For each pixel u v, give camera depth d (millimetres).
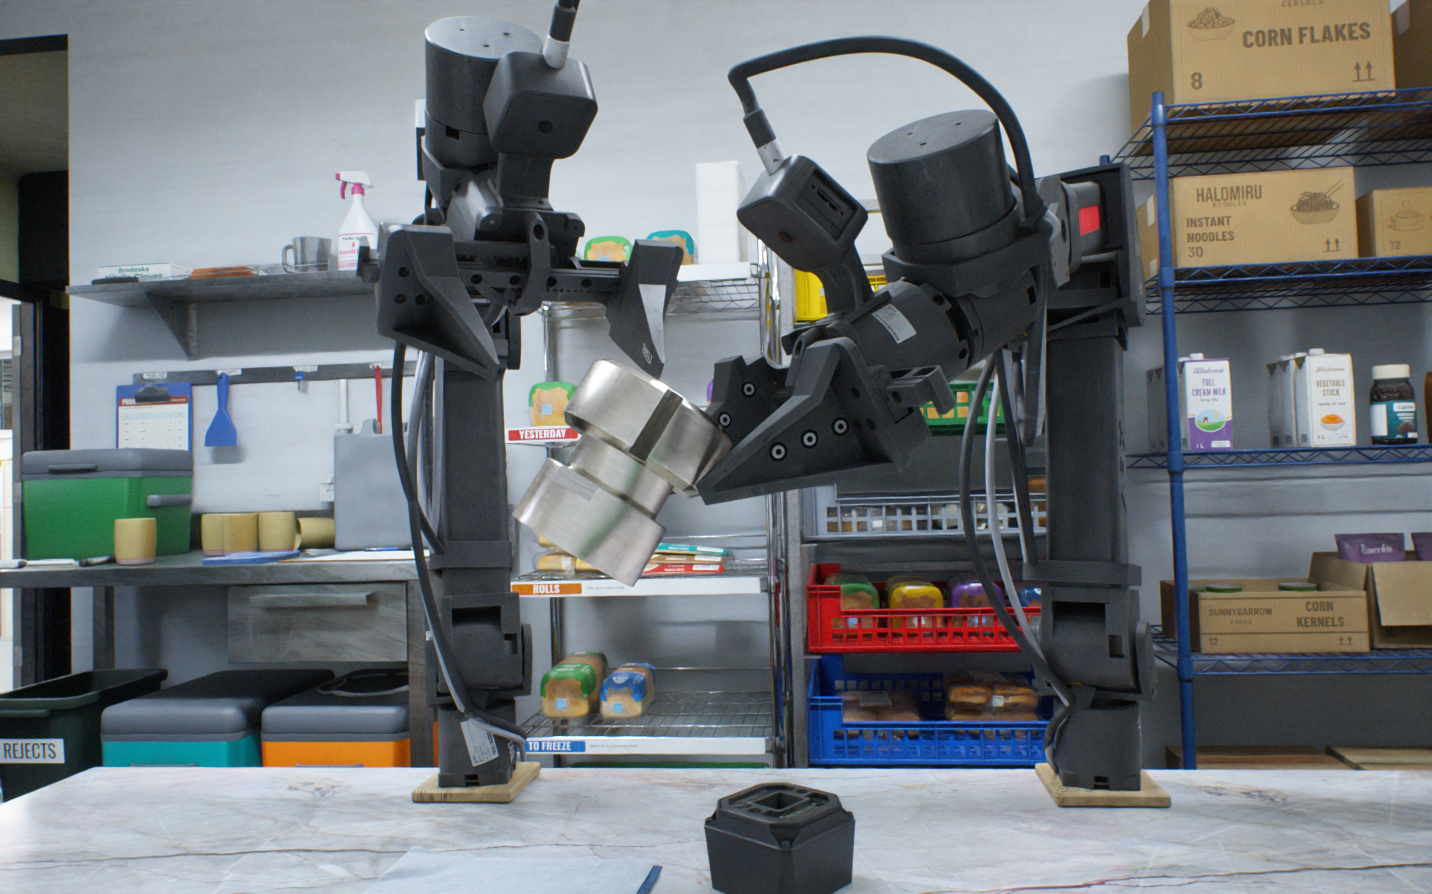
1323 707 2455
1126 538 746
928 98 2620
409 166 2784
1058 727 745
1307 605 2056
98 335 2878
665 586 2170
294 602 2122
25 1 2942
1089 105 2570
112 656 2774
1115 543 718
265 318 2819
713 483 413
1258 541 2486
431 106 545
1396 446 2004
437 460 744
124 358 2866
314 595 2119
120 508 2432
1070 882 588
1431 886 567
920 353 460
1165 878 589
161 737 2225
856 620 2132
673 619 2654
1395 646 2075
